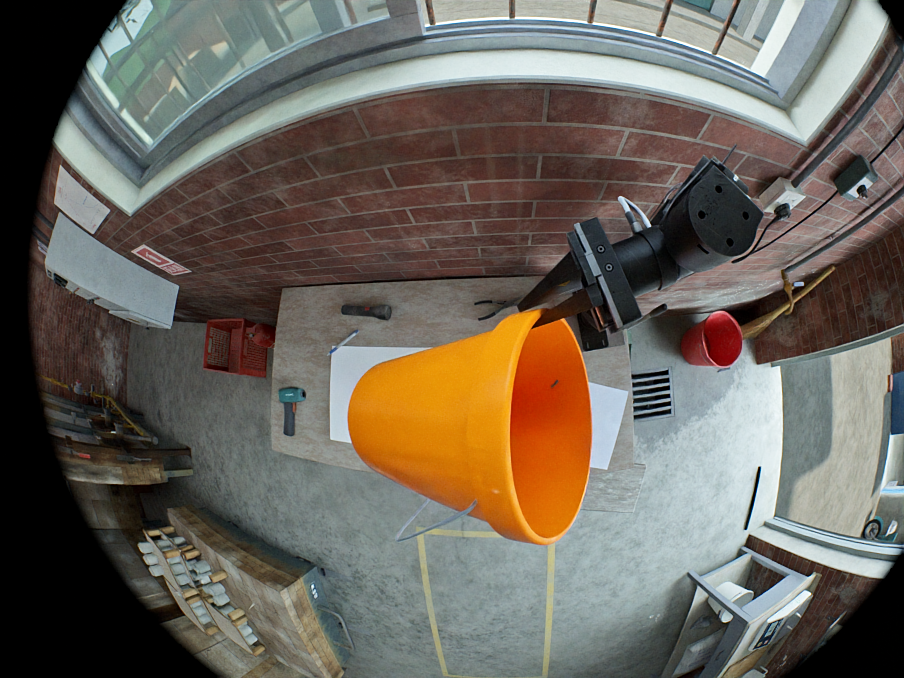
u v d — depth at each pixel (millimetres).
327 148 363
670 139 364
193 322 1661
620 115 334
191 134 303
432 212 565
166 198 330
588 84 291
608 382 790
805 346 1046
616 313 233
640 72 298
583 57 306
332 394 790
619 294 235
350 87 301
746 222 159
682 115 314
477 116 345
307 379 806
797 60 199
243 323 1377
